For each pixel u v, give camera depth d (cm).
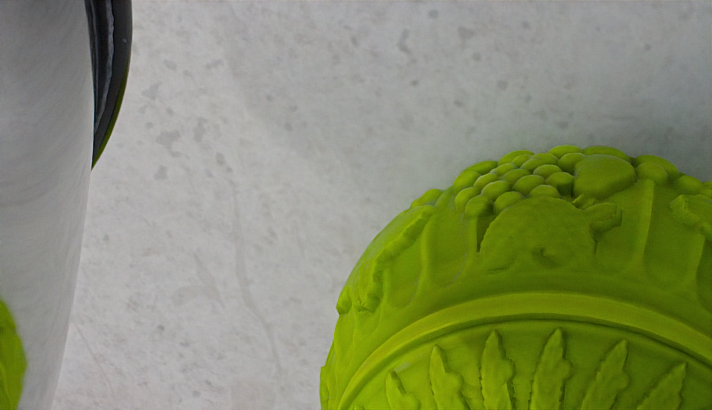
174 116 35.6
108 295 39.4
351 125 34.6
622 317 27.9
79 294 39.7
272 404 40.3
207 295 38.6
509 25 32.2
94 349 40.7
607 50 31.9
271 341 39.0
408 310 30.2
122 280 39.0
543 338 28.1
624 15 31.4
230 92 34.8
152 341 40.0
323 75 34.0
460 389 28.6
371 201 35.7
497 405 28.3
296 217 36.5
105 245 38.4
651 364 27.7
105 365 41.0
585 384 27.9
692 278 28.8
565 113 33.1
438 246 30.7
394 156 34.8
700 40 31.3
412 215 31.9
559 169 30.9
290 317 38.3
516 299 28.6
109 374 41.1
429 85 33.5
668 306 28.5
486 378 28.3
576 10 31.6
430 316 29.4
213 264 37.9
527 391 28.2
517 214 29.7
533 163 31.3
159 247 38.0
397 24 32.8
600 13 31.5
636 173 31.0
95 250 38.6
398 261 31.4
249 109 35.0
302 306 38.0
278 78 34.3
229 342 39.3
